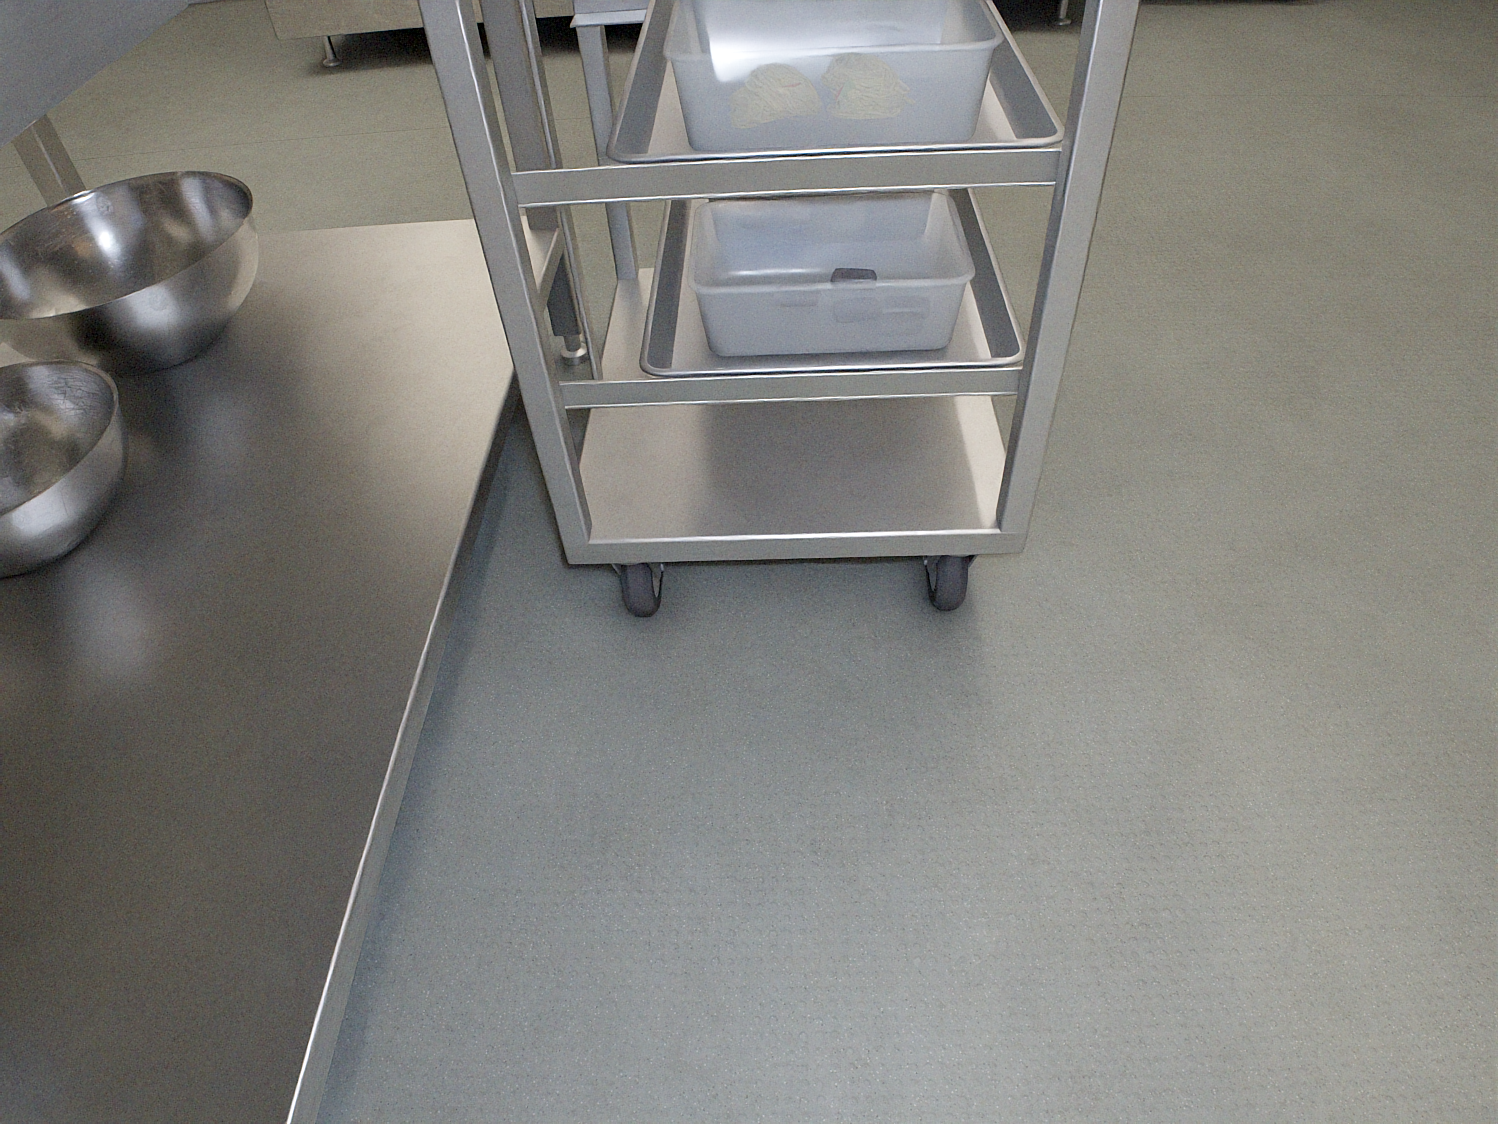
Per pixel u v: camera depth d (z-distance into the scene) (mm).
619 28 2251
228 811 611
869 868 771
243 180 1780
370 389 927
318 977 533
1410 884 729
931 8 850
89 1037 513
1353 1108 624
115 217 1038
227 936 552
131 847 595
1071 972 704
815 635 940
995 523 806
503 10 954
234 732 654
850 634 939
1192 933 717
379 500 813
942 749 844
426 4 507
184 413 920
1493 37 2010
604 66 939
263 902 566
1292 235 1424
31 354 877
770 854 785
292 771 630
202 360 984
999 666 902
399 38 2317
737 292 842
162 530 804
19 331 845
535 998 713
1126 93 1828
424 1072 679
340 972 543
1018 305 1323
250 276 964
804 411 924
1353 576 952
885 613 955
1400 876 735
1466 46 1971
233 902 567
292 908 563
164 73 2284
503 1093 667
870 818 802
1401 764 803
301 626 719
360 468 844
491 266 627
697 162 599
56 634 727
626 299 1084
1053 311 644
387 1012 710
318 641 708
